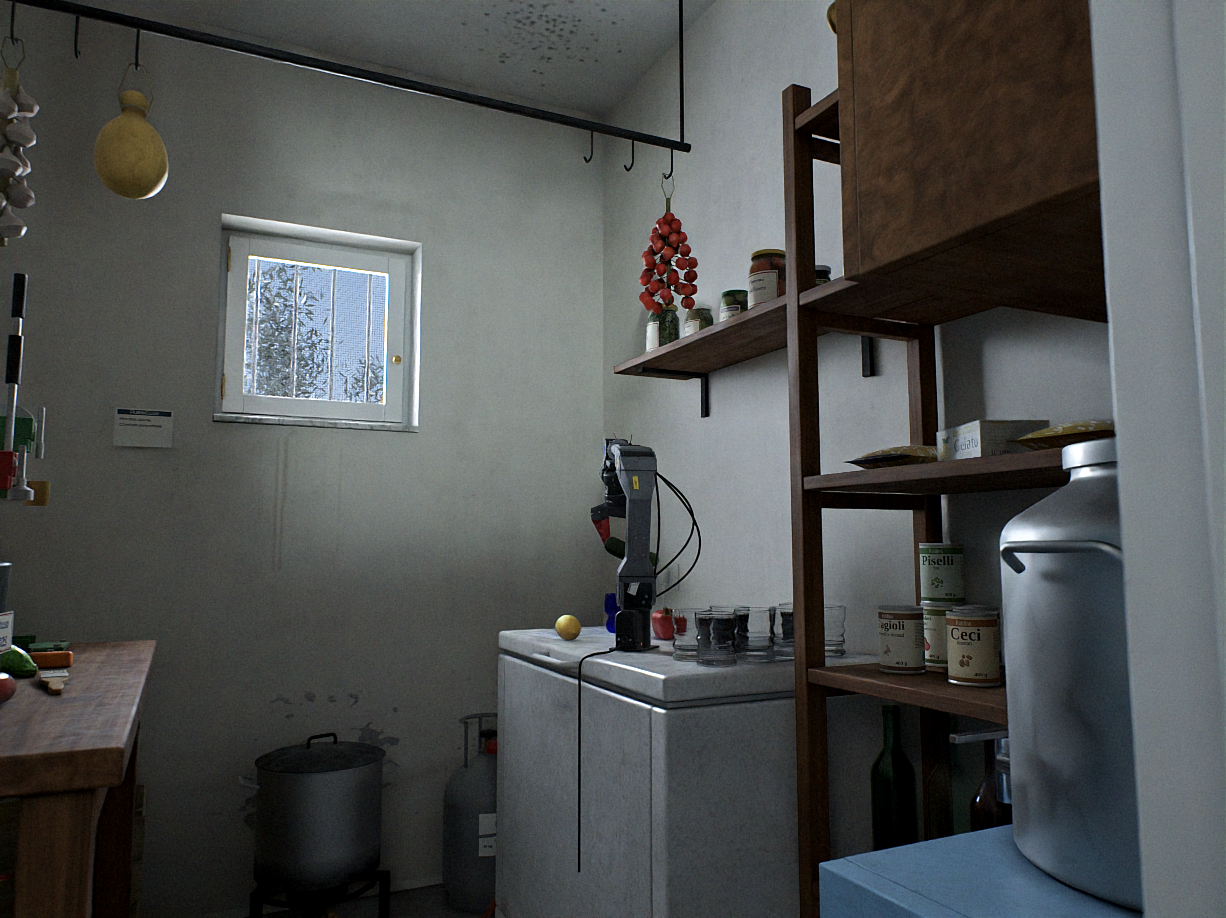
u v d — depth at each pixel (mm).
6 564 1100
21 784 957
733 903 1553
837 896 584
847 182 655
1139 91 340
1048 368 1553
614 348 3167
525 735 2134
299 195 2826
